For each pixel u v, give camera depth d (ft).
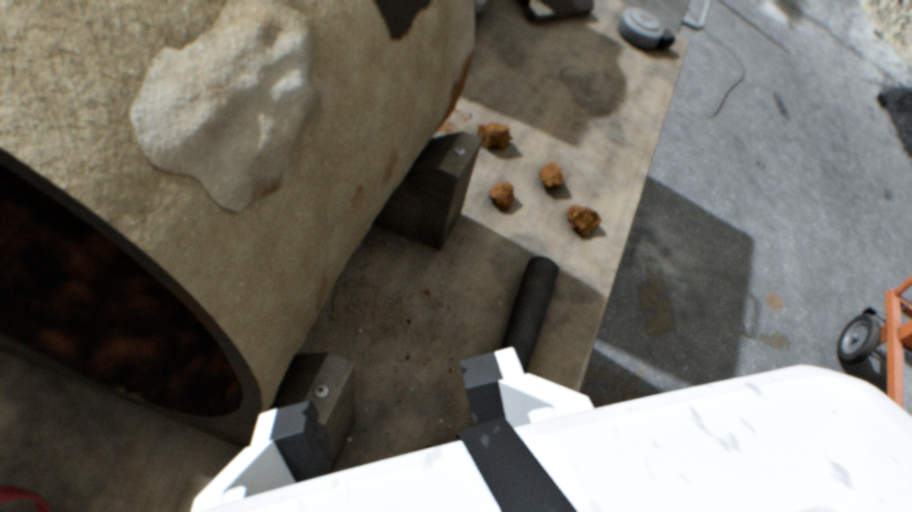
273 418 0.439
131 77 0.551
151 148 0.569
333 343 1.533
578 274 1.863
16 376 1.217
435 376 1.610
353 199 0.961
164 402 1.199
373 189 1.020
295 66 0.681
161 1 0.571
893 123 8.866
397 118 0.974
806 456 0.294
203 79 0.590
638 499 0.285
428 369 1.608
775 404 0.327
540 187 1.911
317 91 0.732
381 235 1.661
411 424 1.554
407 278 1.653
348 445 1.484
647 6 3.170
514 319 1.643
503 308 1.736
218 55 0.609
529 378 0.427
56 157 0.505
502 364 0.449
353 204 0.971
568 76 2.138
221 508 0.322
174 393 1.195
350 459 1.477
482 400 0.442
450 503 0.298
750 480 0.286
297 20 0.696
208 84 0.593
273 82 0.664
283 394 1.171
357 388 1.527
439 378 1.612
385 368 1.567
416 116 1.065
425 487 0.309
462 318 1.682
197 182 0.627
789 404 0.326
